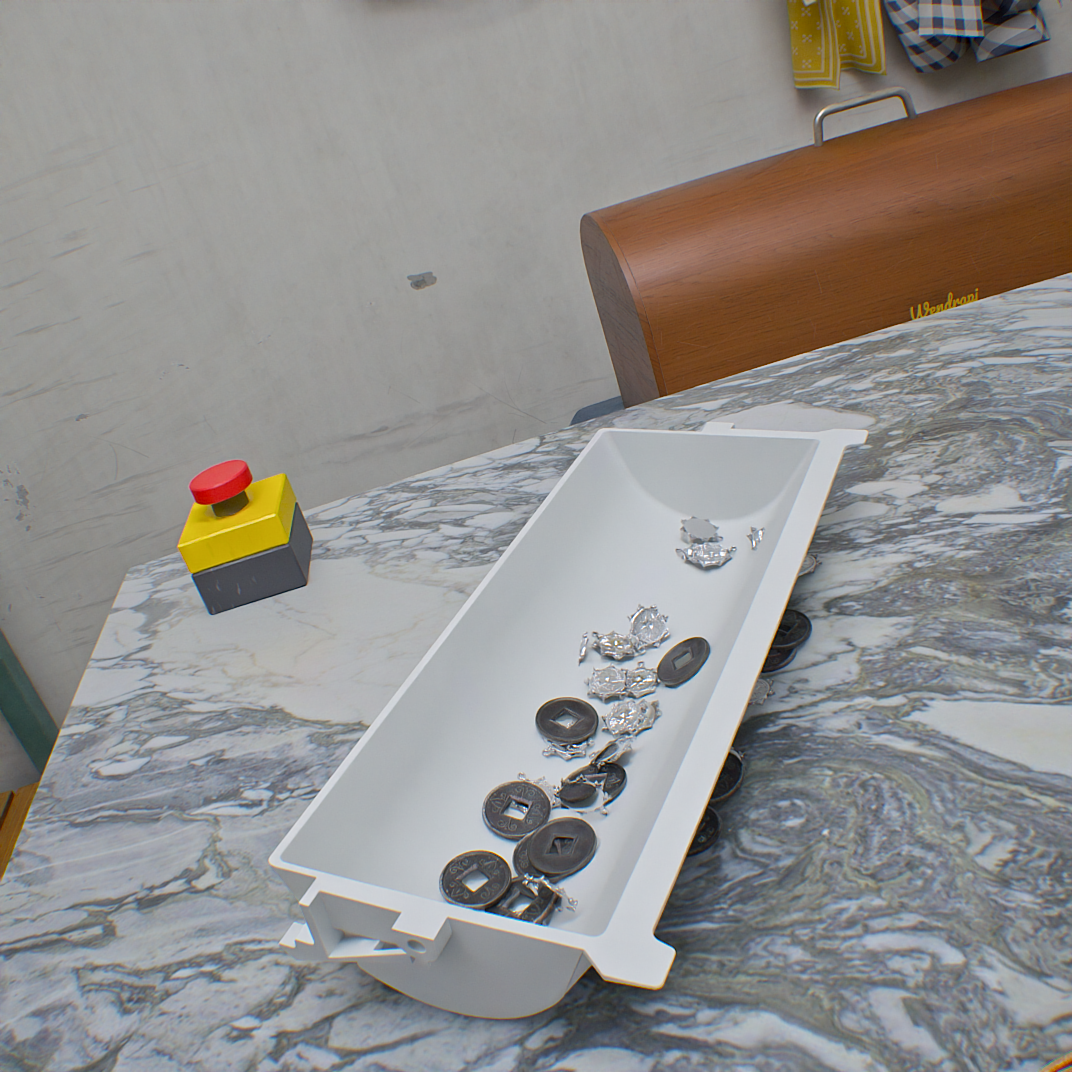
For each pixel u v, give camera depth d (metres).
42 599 1.542
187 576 0.783
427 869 0.424
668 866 0.348
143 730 0.612
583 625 0.548
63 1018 0.424
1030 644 0.464
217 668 0.652
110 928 0.468
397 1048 0.372
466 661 0.485
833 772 0.434
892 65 1.390
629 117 1.379
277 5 1.266
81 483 1.479
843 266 1.051
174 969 0.436
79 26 1.241
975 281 1.082
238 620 0.699
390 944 0.368
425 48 1.312
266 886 0.468
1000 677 0.452
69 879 0.507
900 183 1.049
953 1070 0.305
